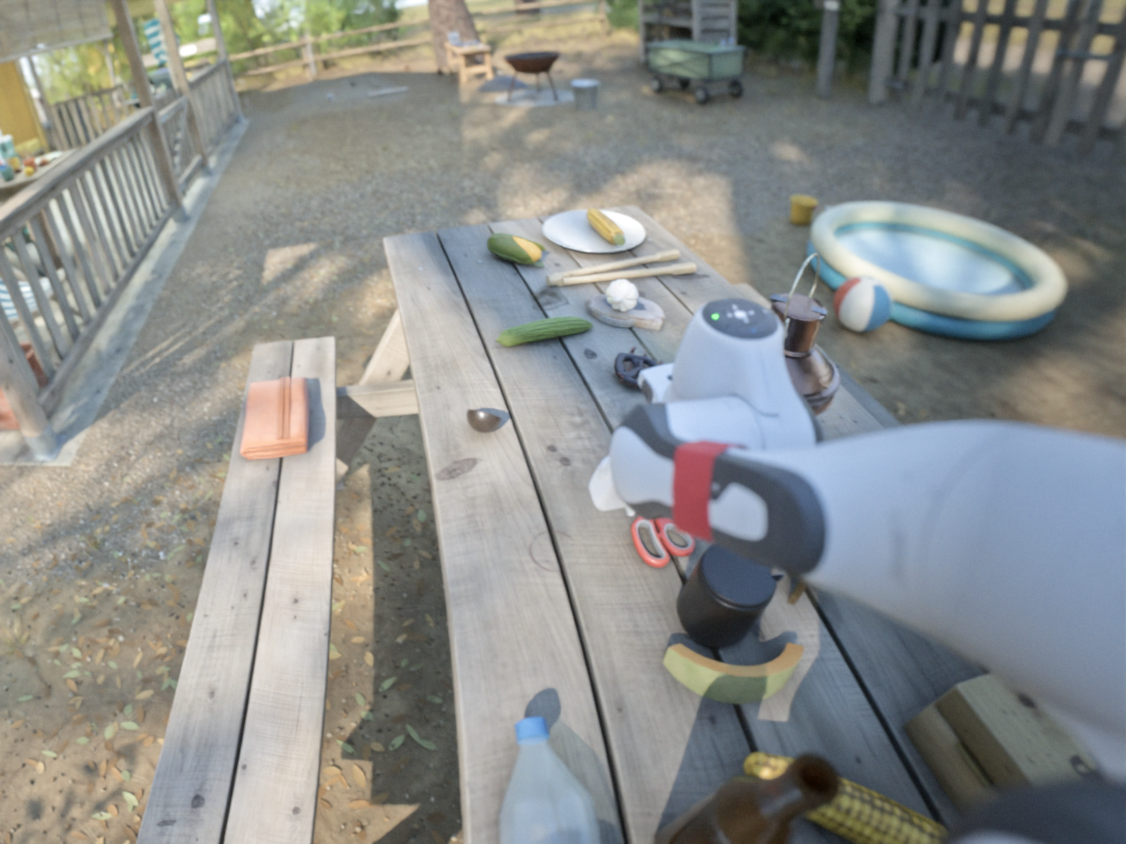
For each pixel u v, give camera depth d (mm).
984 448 116
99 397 2512
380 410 1467
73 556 1714
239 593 983
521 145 3983
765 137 2932
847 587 165
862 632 319
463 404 845
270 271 3174
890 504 148
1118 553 59
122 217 3391
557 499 632
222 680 833
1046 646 71
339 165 4616
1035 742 146
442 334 1024
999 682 184
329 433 1302
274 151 5602
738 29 4763
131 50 3809
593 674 435
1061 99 1378
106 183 3247
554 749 386
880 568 146
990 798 59
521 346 919
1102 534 64
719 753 312
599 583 512
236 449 1346
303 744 701
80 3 3144
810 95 3401
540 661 467
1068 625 66
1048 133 1487
